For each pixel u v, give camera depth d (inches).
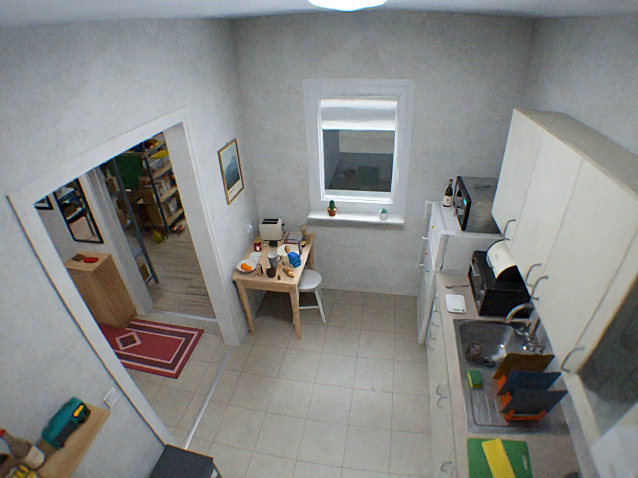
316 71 100.12
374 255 134.13
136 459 63.90
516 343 75.26
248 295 127.87
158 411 98.62
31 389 40.81
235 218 112.07
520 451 52.78
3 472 31.07
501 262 79.85
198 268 162.97
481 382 65.42
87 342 52.46
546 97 76.64
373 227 127.17
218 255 100.54
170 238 187.76
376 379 108.06
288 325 130.10
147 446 68.04
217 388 106.51
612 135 50.53
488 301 79.19
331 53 96.43
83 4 31.28
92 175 102.88
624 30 44.50
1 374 36.30
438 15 85.33
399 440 89.91
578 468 48.47
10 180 37.46
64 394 46.87
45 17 33.44
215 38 87.37
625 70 45.47
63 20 39.14
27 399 39.97
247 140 116.74
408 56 93.06
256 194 128.29
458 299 87.56
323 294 144.60
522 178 64.74
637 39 41.73
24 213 39.67
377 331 125.82
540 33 77.32
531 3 48.13
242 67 102.96
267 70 102.31
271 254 112.47
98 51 49.40
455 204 102.18
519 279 77.79
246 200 120.27
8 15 27.44
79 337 50.70
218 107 93.98
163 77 67.98
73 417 42.56
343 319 131.83
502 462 51.46
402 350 117.64
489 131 100.24
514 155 69.37
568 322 43.78
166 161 199.05
